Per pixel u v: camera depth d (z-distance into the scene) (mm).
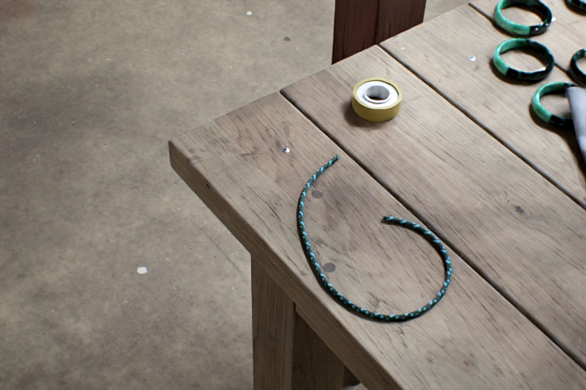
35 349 1822
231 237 2021
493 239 934
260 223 942
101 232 2023
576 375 830
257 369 1279
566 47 1141
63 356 1812
